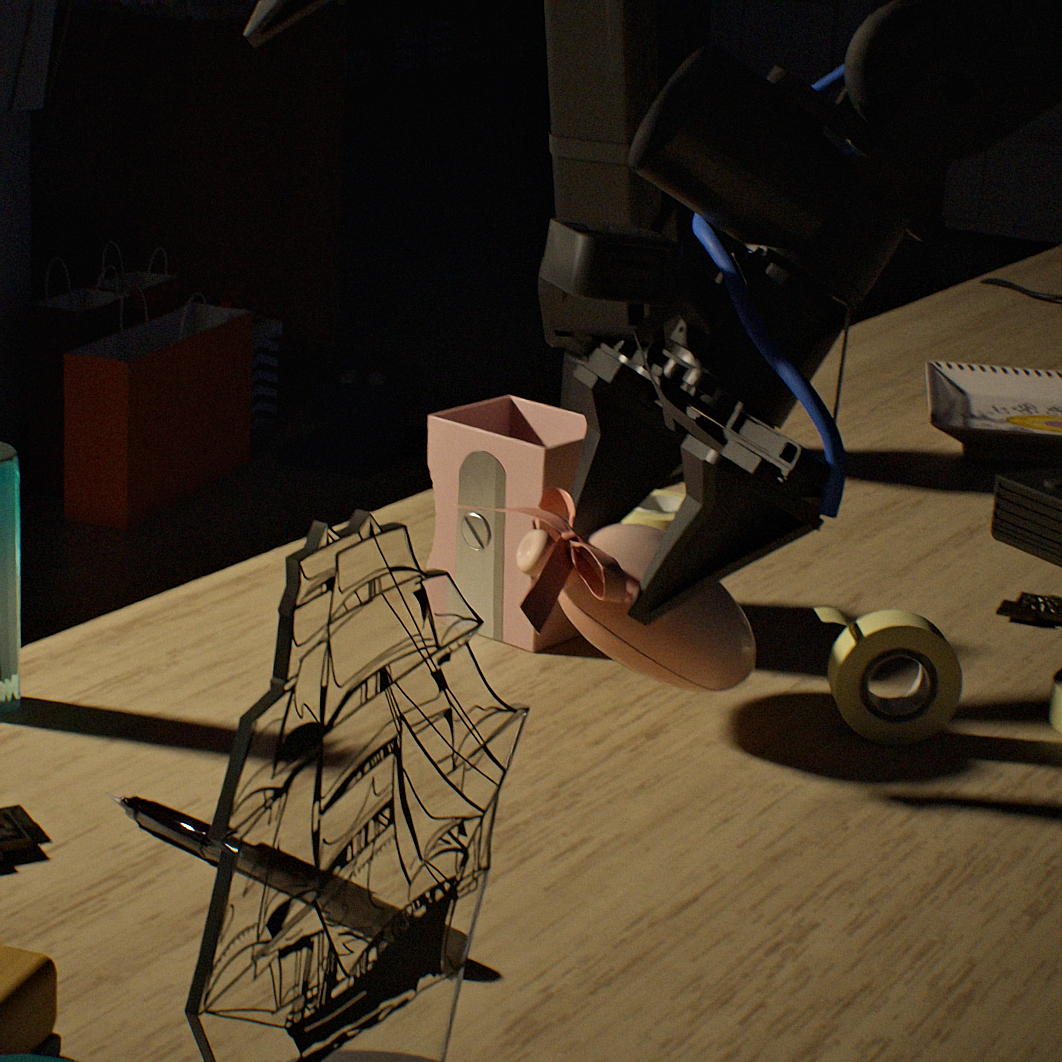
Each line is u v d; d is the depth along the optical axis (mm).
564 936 841
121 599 3948
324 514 4448
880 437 1512
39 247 4963
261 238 5207
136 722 1010
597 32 1264
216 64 4971
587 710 1046
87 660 1077
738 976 818
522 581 1107
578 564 988
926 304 1914
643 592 970
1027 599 1195
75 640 1101
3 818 896
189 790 946
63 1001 781
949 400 1539
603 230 971
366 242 7026
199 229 5022
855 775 990
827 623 1170
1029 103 970
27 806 925
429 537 1273
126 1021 771
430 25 10252
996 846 930
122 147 5040
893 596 1214
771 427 1016
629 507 1057
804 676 1098
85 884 863
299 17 965
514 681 1076
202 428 4536
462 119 9620
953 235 7569
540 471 1087
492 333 5954
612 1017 787
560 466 1093
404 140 9001
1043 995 815
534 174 8369
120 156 5048
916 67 961
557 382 5501
